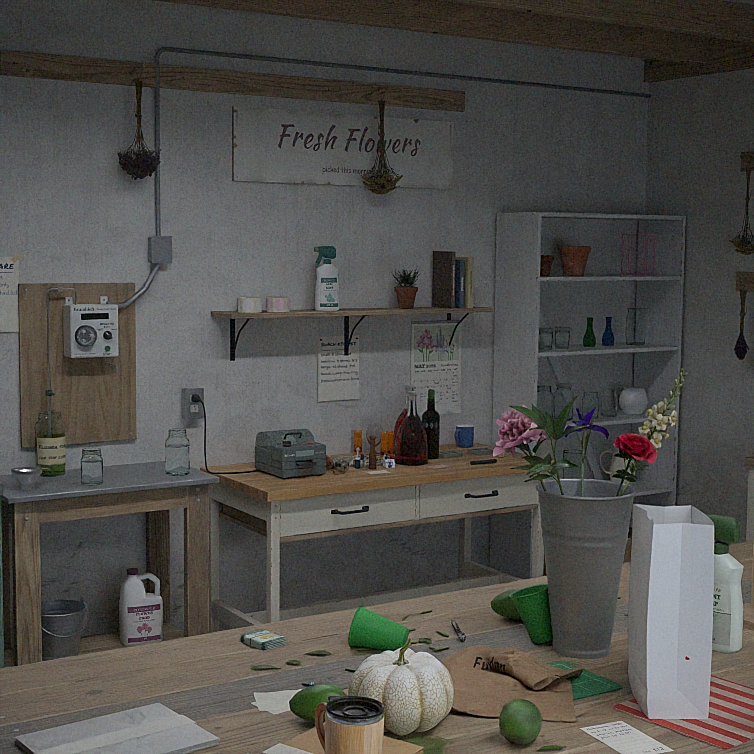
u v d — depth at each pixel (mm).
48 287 4813
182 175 5083
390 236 5640
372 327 5634
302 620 2733
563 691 2301
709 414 6144
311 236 5425
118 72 4882
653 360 6361
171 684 2331
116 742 2028
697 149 6129
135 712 2159
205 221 5156
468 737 2097
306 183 5372
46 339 4828
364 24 5018
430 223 5749
